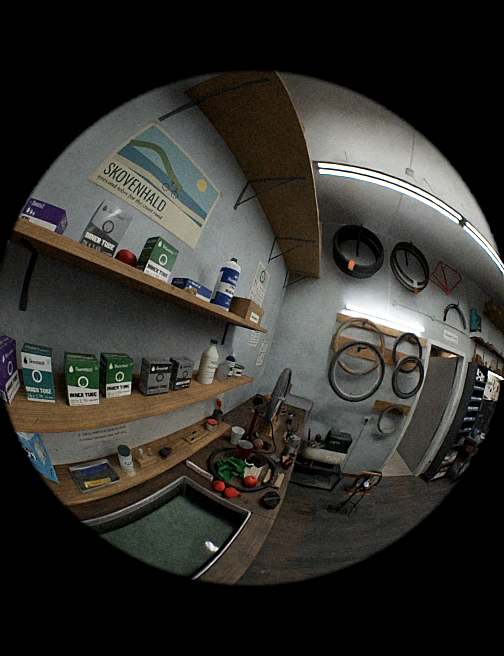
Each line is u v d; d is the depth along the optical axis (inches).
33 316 4.88
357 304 68.06
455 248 28.54
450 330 42.04
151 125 5.52
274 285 64.46
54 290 7.07
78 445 8.21
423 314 51.85
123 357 13.22
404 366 48.76
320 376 70.23
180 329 26.25
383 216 51.70
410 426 68.82
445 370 50.22
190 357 30.10
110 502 5.75
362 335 65.47
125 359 13.01
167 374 17.61
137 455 15.42
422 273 53.18
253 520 12.28
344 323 66.10
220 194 24.10
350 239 70.44
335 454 51.45
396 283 60.41
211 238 26.77
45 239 2.32
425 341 49.81
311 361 72.85
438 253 43.55
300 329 76.88
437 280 47.95
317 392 69.48
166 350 24.24
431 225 32.98
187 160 14.57
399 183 20.25
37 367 3.83
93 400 8.72
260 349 67.13
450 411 32.26
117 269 7.96
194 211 20.91
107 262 7.10
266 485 20.44
